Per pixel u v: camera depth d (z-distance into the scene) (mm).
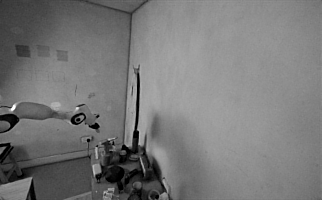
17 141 1944
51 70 1874
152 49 1430
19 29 1626
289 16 449
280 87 472
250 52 559
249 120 566
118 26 2072
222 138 683
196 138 851
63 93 2017
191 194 900
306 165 418
